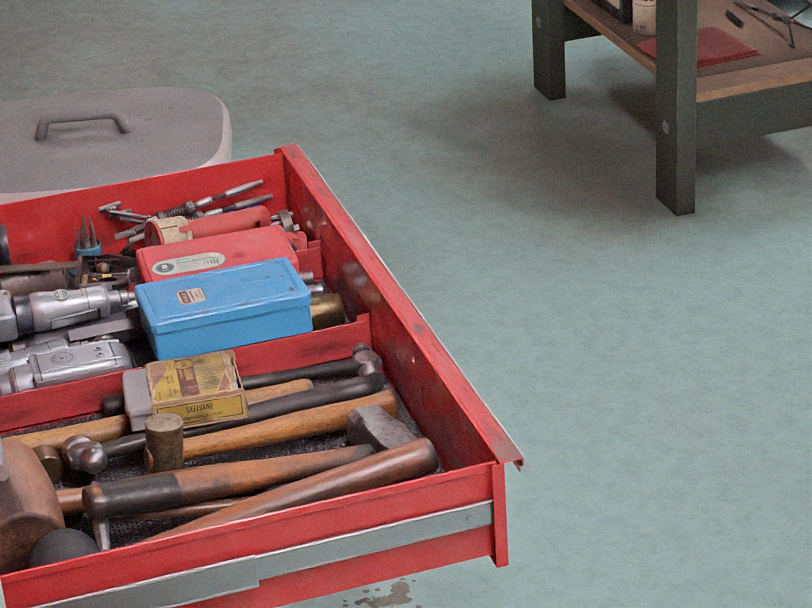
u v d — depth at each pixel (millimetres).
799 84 3361
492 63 4102
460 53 4168
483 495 1700
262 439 1874
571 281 3178
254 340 2019
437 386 1834
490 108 3876
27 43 4403
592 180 3532
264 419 1914
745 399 2809
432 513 1687
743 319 3025
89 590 1613
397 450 1728
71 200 2274
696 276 3166
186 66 4203
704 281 3148
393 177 3601
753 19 3611
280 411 1919
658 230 3329
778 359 2907
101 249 2278
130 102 2667
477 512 1699
